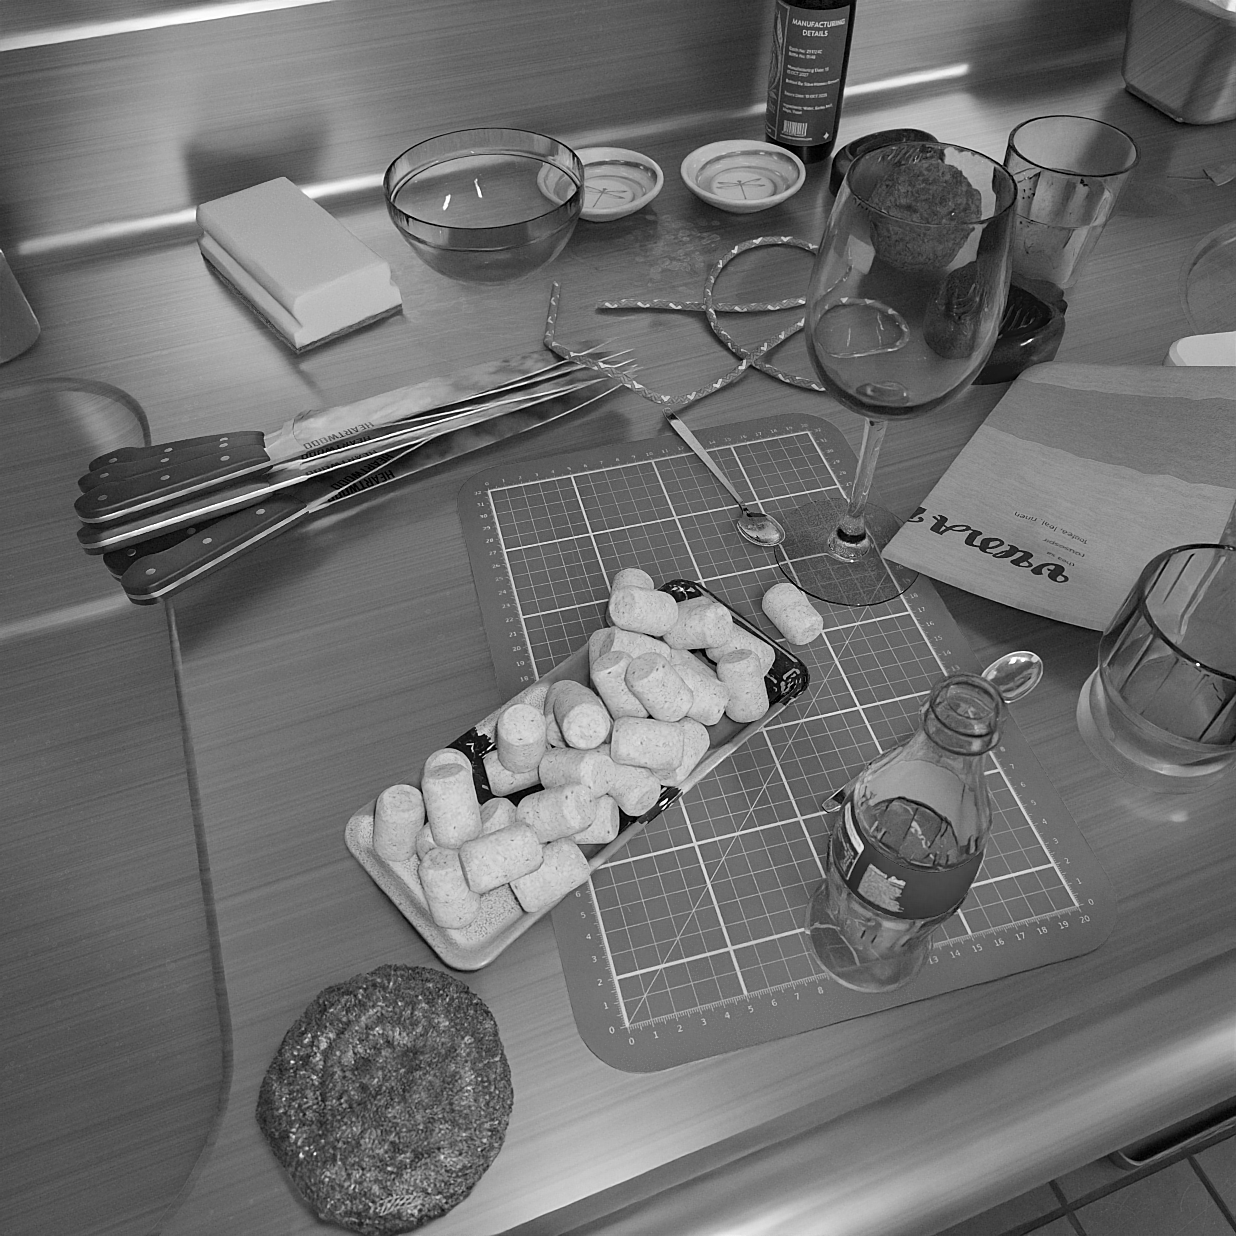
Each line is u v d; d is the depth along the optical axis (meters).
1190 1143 1.182
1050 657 0.538
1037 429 0.638
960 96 0.936
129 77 0.725
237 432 0.632
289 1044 0.366
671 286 0.753
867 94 0.930
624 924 0.448
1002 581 0.551
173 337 0.722
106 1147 0.596
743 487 0.617
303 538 0.599
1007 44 0.952
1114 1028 0.358
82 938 0.675
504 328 0.724
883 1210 0.324
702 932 0.445
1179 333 0.711
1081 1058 0.350
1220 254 0.789
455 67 0.796
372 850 0.460
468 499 0.614
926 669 0.532
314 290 0.685
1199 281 0.767
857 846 0.358
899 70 0.931
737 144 0.840
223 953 0.445
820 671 0.532
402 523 0.605
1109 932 0.443
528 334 0.719
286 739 0.512
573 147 0.871
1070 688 0.526
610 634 0.490
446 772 0.428
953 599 0.564
